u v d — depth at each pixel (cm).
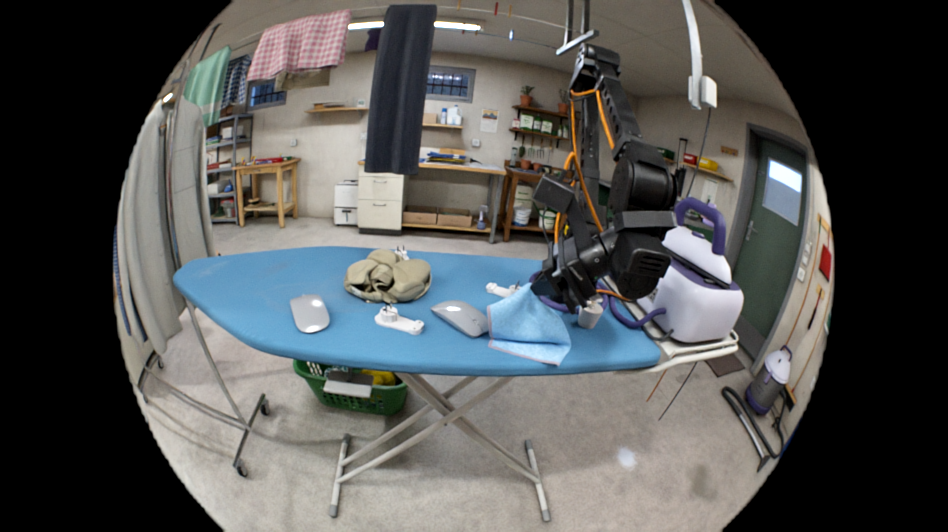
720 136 204.9
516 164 378.7
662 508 80.0
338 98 319.8
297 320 42.5
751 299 191.4
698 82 52.9
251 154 330.6
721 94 179.1
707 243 51.4
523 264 77.7
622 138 35.7
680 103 257.6
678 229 59.0
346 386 43.9
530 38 225.5
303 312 43.9
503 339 47.5
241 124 307.0
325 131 336.5
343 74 306.0
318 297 48.8
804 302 105.3
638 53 185.5
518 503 93.2
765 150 156.4
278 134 326.5
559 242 44.1
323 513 74.3
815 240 92.0
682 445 113.3
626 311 60.8
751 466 77.2
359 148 352.8
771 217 163.9
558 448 120.0
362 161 297.0
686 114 251.6
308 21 82.7
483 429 128.6
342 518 75.1
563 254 39.9
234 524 43.6
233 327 39.4
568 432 128.9
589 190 55.4
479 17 188.0
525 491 98.7
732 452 96.6
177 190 56.0
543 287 42.3
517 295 44.6
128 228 28.9
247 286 50.9
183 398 90.2
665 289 52.7
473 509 89.8
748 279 197.6
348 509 79.7
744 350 191.8
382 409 130.8
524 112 351.6
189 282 46.7
